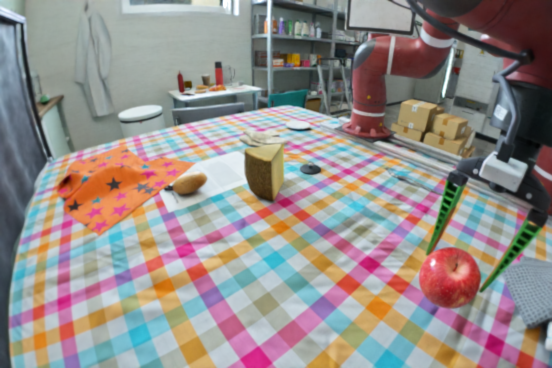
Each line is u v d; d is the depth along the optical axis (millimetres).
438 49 605
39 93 1134
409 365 239
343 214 526
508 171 163
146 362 213
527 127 174
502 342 244
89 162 668
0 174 294
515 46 168
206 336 265
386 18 744
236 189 594
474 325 279
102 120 1723
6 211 292
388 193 612
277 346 265
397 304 326
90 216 437
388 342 271
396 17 731
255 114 1252
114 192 531
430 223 503
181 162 707
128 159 705
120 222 440
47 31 1095
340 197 586
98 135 1737
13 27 353
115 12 1453
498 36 169
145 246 393
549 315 229
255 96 2191
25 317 182
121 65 1678
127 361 205
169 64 1981
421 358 246
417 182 650
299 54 2573
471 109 3494
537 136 169
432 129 2147
